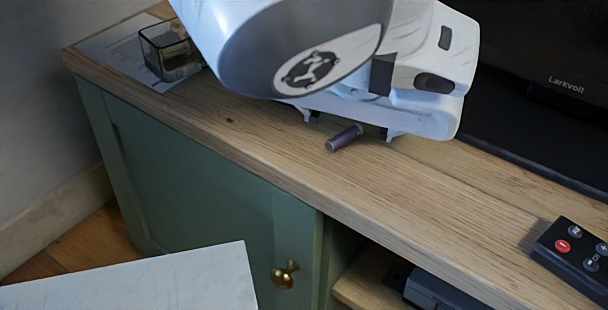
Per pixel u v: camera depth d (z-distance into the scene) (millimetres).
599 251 442
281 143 572
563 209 512
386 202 511
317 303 695
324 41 267
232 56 269
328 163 551
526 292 440
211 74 668
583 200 522
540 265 461
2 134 907
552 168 535
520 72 578
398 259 712
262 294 768
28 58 888
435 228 489
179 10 296
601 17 497
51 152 1009
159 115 633
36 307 412
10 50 856
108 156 810
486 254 468
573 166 538
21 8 842
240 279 437
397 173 542
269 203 593
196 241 808
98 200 1147
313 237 576
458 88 384
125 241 1096
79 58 687
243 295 426
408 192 522
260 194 594
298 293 676
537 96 614
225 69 278
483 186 532
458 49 385
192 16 282
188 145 633
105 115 731
